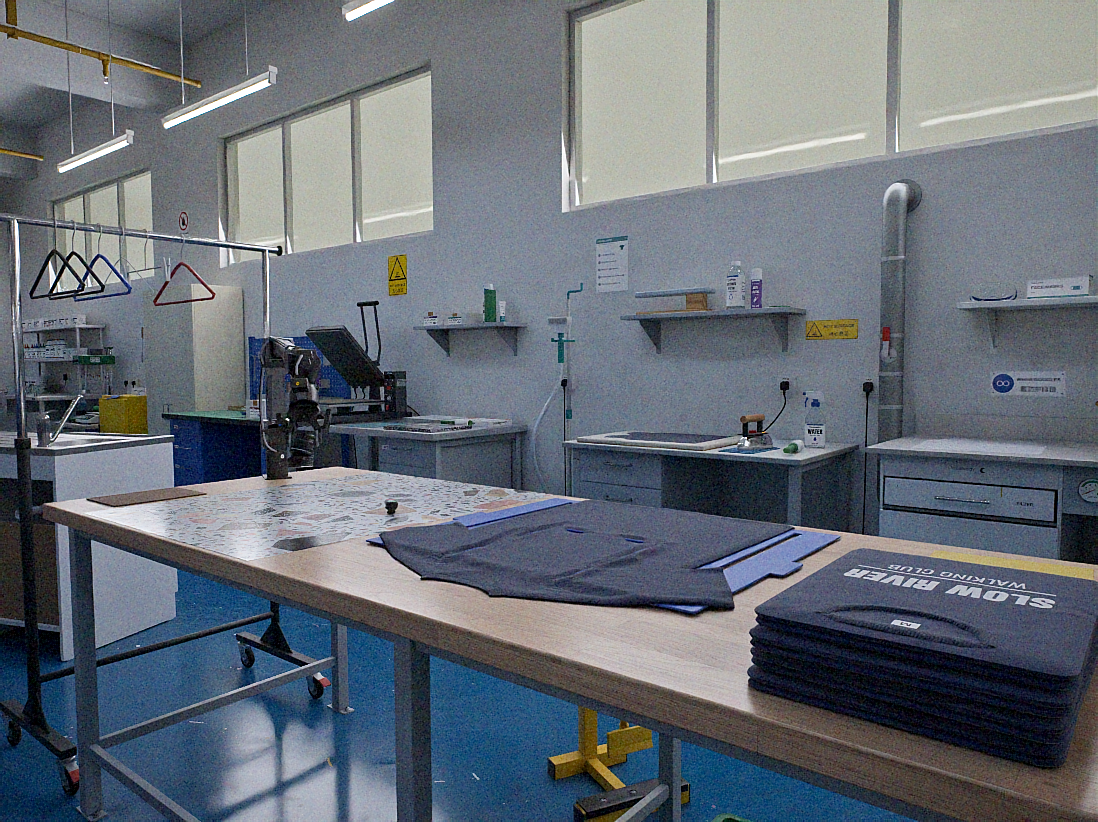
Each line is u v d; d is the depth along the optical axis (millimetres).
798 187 3634
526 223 4689
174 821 1706
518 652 963
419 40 5195
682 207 4021
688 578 1214
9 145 9373
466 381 5079
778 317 3636
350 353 5014
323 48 5858
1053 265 3019
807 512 3685
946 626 762
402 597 1163
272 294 6461
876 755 695
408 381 5440
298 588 1264
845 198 3502
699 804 2056
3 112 8926
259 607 3755
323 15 5838
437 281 5204
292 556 1417
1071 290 2851
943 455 2660
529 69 4614
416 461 4316
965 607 816
